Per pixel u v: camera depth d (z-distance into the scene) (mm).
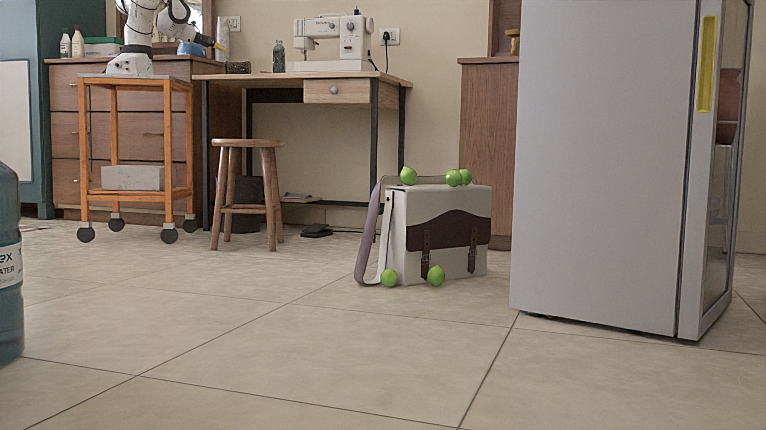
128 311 1633
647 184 1458
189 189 3055
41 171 3414
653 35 1428
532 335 1493
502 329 1538
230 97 3437
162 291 1861
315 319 1593
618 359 1333
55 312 1610
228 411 1034
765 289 2056
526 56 1607
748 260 2612
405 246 1971
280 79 2967
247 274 2129
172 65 3130
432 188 2020
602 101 1504
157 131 3192
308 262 2370
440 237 2048
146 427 970
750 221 2784
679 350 1402
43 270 2127
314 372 1220
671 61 1410
